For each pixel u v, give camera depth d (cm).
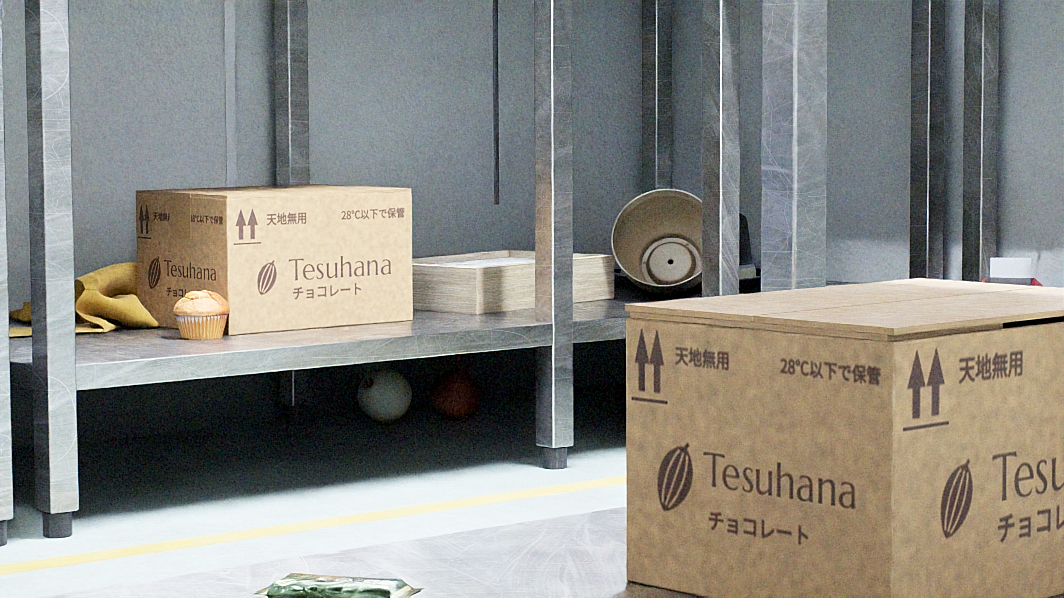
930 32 383.2
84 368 289.8
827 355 148.4
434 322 338.3
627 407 161.1
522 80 418.0
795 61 195.2
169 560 275.7
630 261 382.6
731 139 342.3
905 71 396.1
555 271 336.2
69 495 289.5
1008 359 152.2
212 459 349.8
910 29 394.8
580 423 385.0
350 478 332.4
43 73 283.9
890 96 398.8
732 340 154.0
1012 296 165.4
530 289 358.6
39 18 283.4
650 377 159.4
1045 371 154.9
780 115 196.6
